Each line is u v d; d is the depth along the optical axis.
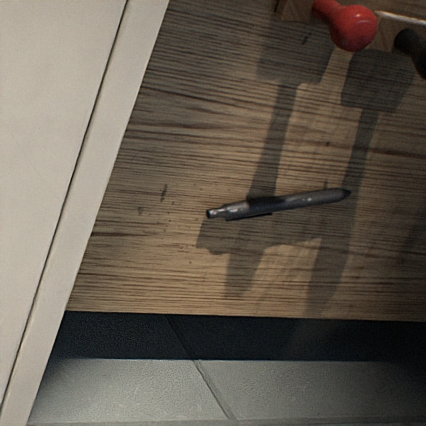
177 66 0.658
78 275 0.750
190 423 0.801
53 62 0.297
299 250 0.808
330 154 0.751
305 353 0.948
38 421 0.751
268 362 0.915
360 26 0.599
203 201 0.742
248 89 0.688
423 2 0.687
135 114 0.672
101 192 0.334
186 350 0.895
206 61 0.662
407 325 1.058
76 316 0.894
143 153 0.695
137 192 0.716
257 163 0.734
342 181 0.773
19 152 0.313
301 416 0.853
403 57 0.713
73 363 0.829
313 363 0.936
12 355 0.371
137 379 0.834
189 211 0.744
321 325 1.005
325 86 0.707
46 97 0.304
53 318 0.365
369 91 0.723
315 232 0.800
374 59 0.705
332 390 0.903
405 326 1.054
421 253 0.858
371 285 0.865
